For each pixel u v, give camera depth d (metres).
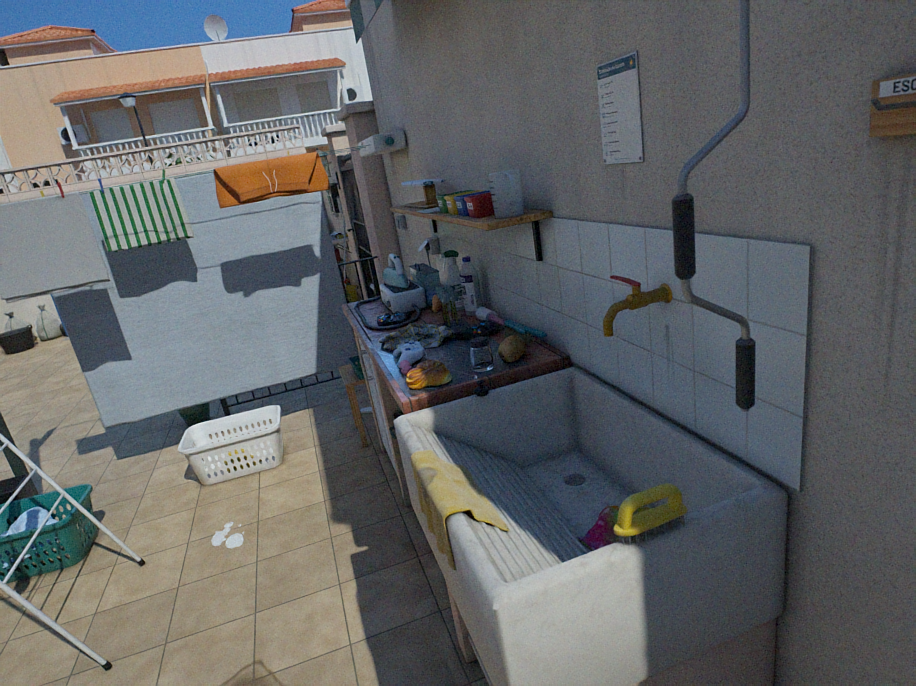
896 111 0.686
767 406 1.032
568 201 1.564
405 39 2.647
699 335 1.166
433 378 1.700
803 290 0.896
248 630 2.084
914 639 0.862
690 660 1.099
